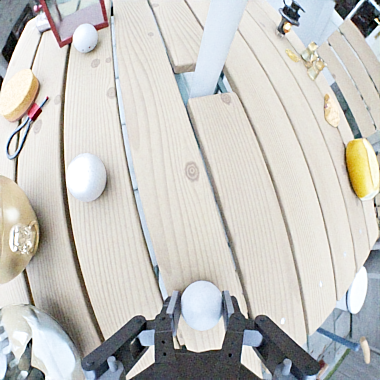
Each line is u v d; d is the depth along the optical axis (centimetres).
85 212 15.3
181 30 23.8
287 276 17.9
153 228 16.4
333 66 46.6
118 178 16.8
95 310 13.3
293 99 25.1
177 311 12.6
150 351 13.4
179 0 26.7
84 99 17.9
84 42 16.9
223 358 6.2
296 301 17.4
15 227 8.5
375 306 69.0
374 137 93.7
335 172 24.4
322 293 18.3
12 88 13.4
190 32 24.0
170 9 25.2
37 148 15.3
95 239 15.0
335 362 84.1
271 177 21.2
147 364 12.9
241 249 17.6
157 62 21.0
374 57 29.3
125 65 20.0
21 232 9.0
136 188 89.3
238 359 6.0
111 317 13.5
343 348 88.6
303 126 24.0
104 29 21.3
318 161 23.1
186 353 7.4
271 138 21.7
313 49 26.9
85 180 12.4
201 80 20.8
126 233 15.8
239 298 16.3
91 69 19.0
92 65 19.2
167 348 7.1
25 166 14.5
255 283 17.0
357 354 72.4
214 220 17.7
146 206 16.7
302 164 22.0
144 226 85.8
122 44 20.9
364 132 43.3
